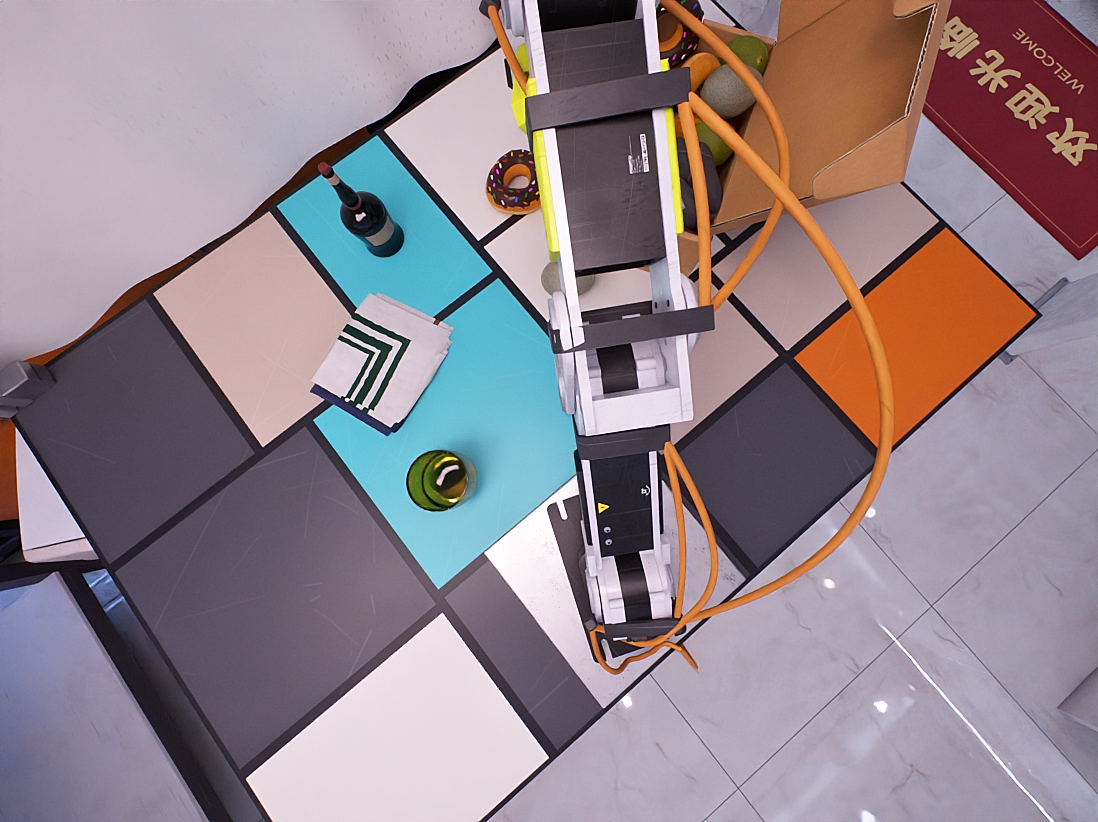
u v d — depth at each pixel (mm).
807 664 1285
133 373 634
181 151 545
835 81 472
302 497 606
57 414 625
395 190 675
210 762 1255
